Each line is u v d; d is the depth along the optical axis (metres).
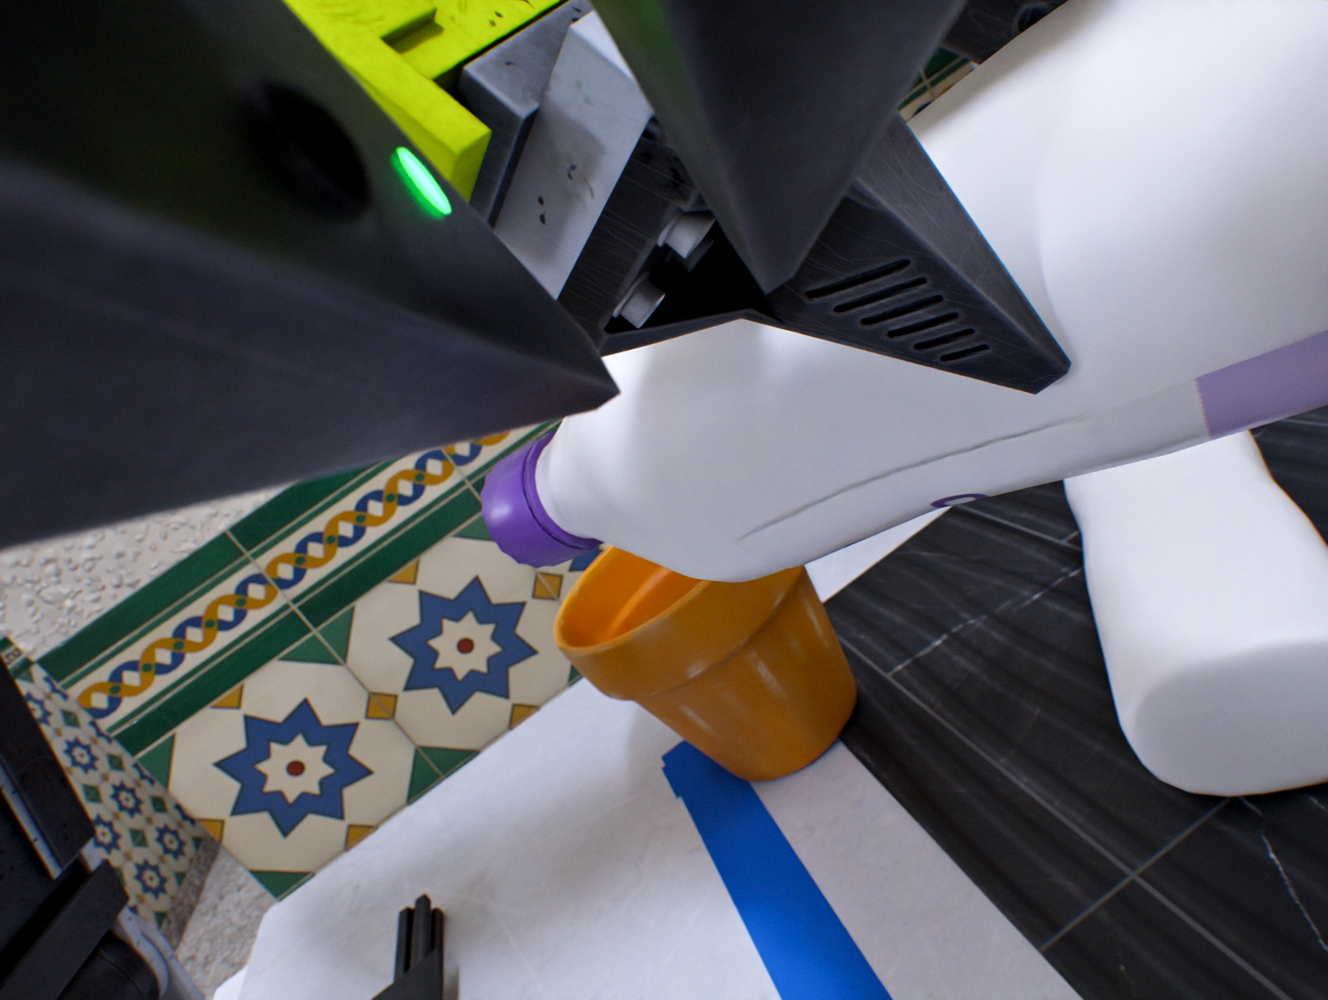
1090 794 0.357
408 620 0.875
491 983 0.473
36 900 0.315
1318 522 0.409
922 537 0.598
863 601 0.573
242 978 0.640
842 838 0.416
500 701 0.911
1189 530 0.349
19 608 0.794
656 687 0.427
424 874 0.608
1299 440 0.464
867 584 0.588
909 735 0.444
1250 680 0.293
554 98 0.093
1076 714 0.395
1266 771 0.307
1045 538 0.518
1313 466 0.442
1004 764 0.394
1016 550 0.524
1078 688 0.407
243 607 0.837
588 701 0.685
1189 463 0.390
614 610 0.528
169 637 0.827
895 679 0.488
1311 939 0.271
